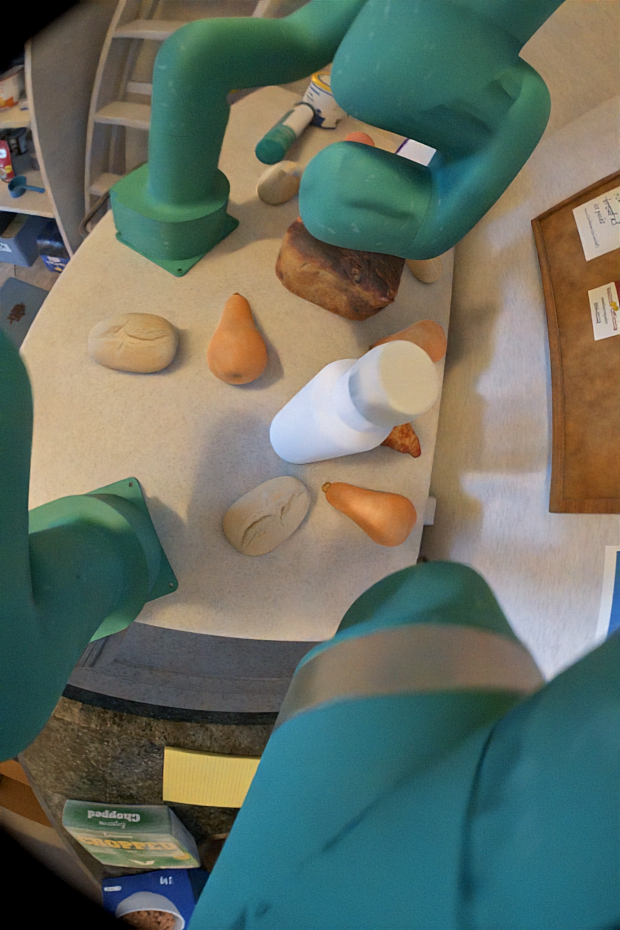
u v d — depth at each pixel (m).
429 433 0.470
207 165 0.193
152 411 0.270
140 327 0.231
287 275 0.338
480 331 0.557
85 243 0.216
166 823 0.105
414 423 0.457
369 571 0.388
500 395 0.476
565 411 0.356
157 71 0.070
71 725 0.114
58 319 0.205
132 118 0.287
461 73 0.066
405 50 0.058
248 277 0.340
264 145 0.319
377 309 0.387
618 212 0.303
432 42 0.052
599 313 0.330
